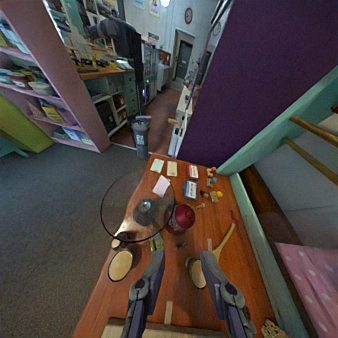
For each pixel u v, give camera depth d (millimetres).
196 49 4288
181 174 454
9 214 801
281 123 264
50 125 1215
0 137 902
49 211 875
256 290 259
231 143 449
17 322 544
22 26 541
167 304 207
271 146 329
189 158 582
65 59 759
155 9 3627
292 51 218
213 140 449
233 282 257
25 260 680
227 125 381
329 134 180
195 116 368
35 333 538
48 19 626
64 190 1009
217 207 390
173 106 3636
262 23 195
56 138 1264
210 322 207
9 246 700
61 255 734
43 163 1129
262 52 224
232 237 330
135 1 3550
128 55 1089
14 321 544
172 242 279
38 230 785
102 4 2362
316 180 278
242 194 412
